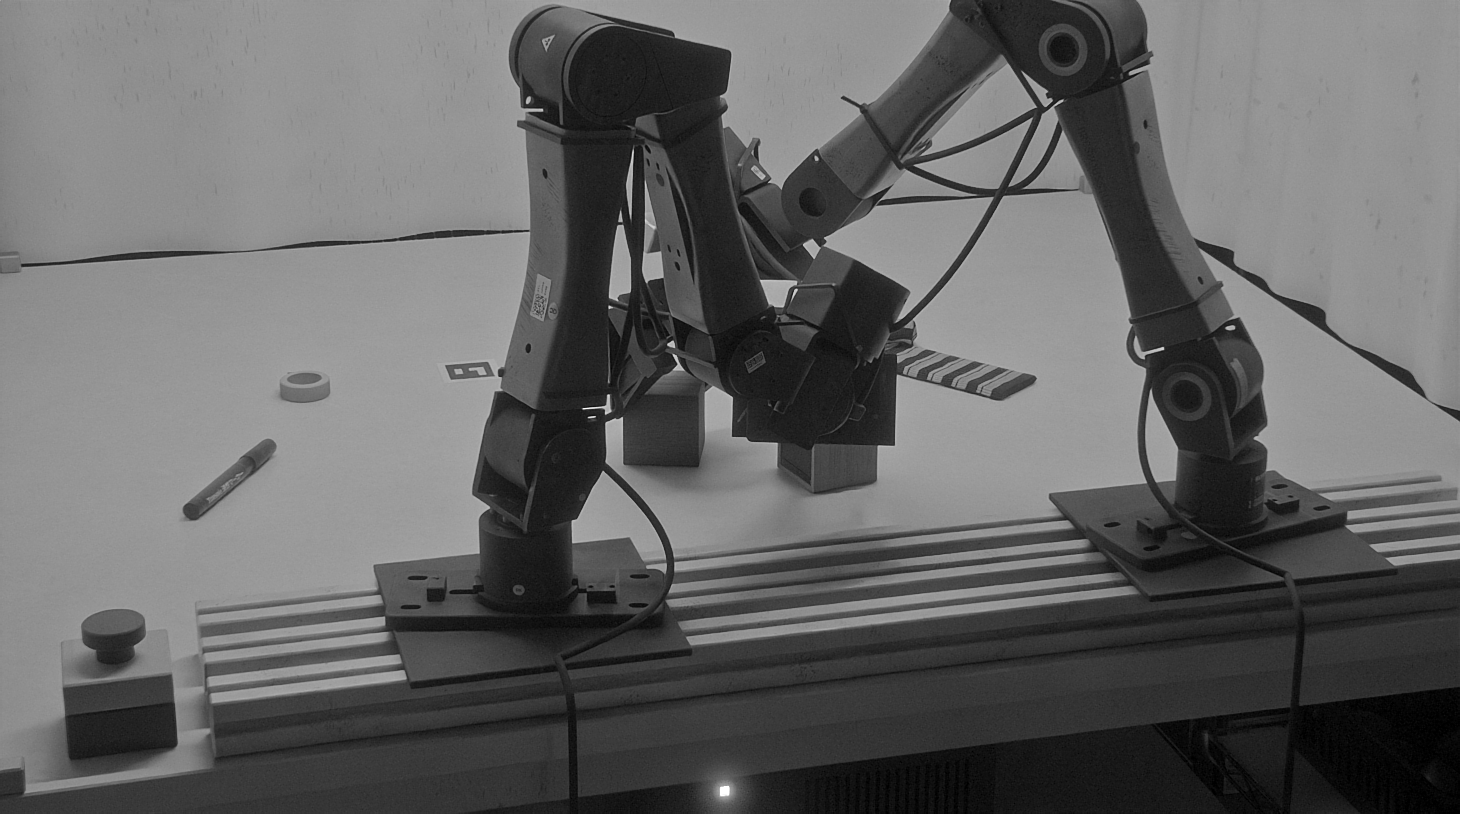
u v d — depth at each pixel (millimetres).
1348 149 2372
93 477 2069
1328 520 1863
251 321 2438
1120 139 1777
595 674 1679
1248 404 1854
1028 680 1757
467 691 1658
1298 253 2491
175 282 2549
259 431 2166
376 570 1789
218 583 1877
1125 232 1797
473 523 1982
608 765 1703
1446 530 1893
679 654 1673
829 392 1800
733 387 1740
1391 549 1845
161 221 2636
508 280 2561
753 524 1981
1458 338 2204
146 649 1655
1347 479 1969
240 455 2114
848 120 2786
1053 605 1755
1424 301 2269
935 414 2209
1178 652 1781
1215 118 2638
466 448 2130
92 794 1600
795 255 1982
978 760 2403
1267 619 1806
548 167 1631
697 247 1696
